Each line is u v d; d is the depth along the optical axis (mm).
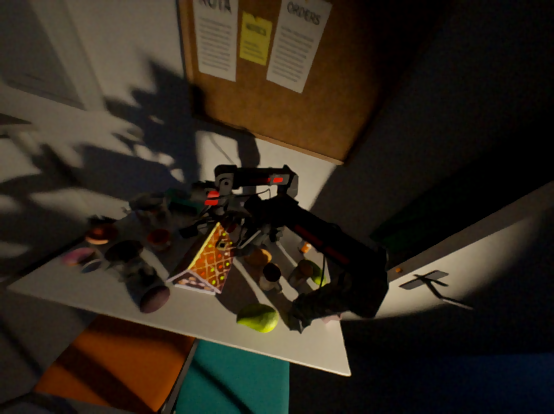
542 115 446
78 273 431
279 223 312
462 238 357
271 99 518
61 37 466
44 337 715
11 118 732
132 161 812
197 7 409
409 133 528
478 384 1054
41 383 416
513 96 431
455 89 440
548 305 417
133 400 435
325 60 436
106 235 493
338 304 284
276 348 415
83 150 817
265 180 425
